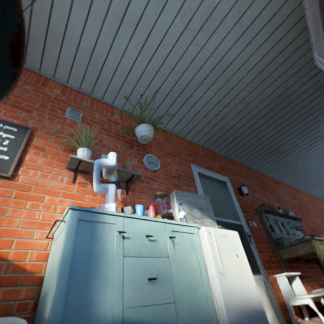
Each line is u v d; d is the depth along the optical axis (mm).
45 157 1717
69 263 983
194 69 2439
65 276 943
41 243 1340
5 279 1139
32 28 1923
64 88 2372
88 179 1840
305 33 2243
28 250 1280
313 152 4212
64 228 1117
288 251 2851
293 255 2786
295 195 5171
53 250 1234
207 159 3460
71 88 2447
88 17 1903
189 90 2668
